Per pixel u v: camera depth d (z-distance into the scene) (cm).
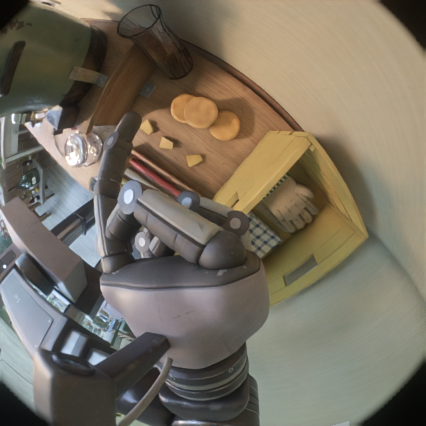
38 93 8.8
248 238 8.5
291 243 42.1
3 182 63.0
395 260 15.9
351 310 20.7
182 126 33.2
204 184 39.8
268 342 34.5
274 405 12.6
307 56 8.2
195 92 28.9
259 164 24.7
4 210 17.1
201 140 34.5
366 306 17.5
